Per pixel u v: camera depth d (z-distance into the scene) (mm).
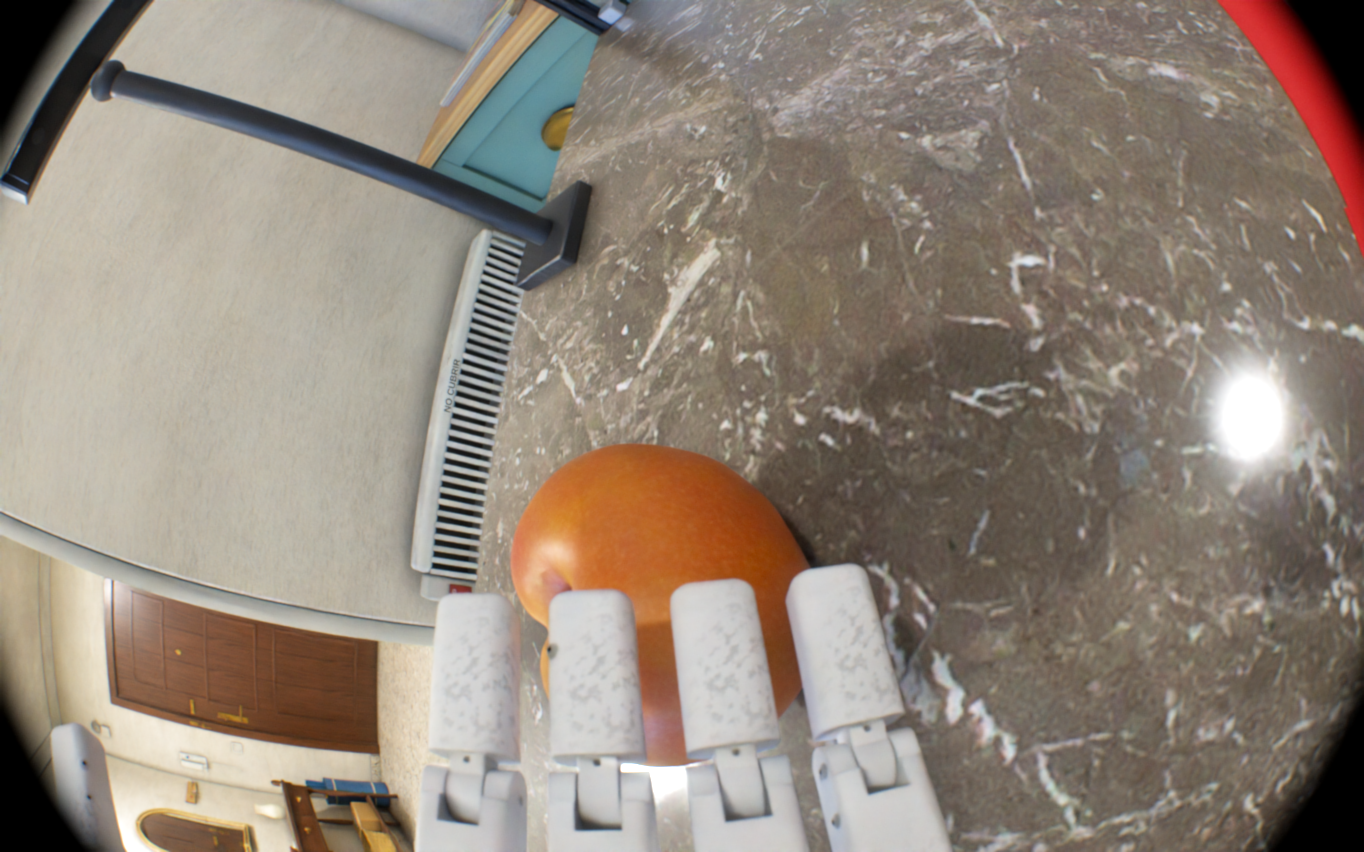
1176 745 69
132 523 472
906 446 151
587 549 124
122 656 1797
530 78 598
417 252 863
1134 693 83
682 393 228
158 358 532
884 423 158
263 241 667
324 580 685
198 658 2236
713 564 118
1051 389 122
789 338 194
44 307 363
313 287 729
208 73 555
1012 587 118
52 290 374
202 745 2041
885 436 157
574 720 73
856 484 161
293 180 703
